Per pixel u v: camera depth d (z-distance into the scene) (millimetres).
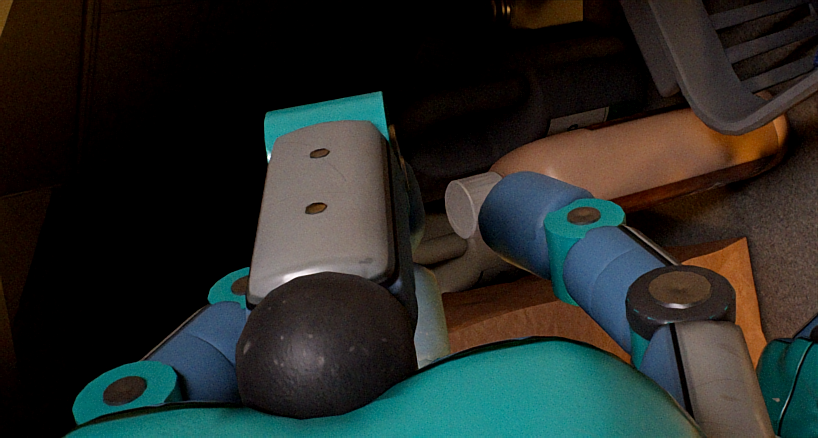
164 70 964
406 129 758
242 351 80
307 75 1111
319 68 1103
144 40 886
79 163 1125
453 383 73
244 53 991
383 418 72
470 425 69
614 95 805
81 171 1157
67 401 1412
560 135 629
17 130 1005
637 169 630
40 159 1103
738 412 110
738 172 682
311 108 116
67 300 1454
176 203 1422
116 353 1457
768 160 691
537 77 775
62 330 1438
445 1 1042
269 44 991
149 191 1322
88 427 75
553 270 160
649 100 828
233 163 1237
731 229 777
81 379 1428
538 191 165
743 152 672
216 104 1100
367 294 80
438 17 1079
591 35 831
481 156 800
